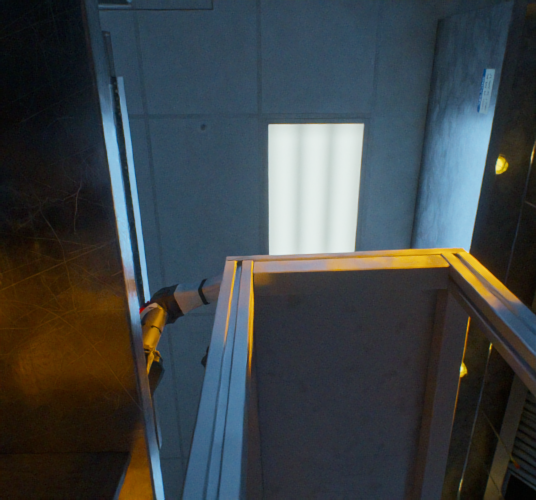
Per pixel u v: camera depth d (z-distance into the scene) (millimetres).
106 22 2141
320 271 586
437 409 678
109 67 1231
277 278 589
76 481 635
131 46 2182
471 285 530
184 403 3024
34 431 666
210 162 2406
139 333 638
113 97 1243
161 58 2206
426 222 2289
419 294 645
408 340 675
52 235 548
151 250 2595
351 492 796
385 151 2400
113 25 2146
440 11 2148
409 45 2203
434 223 2181
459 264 584
